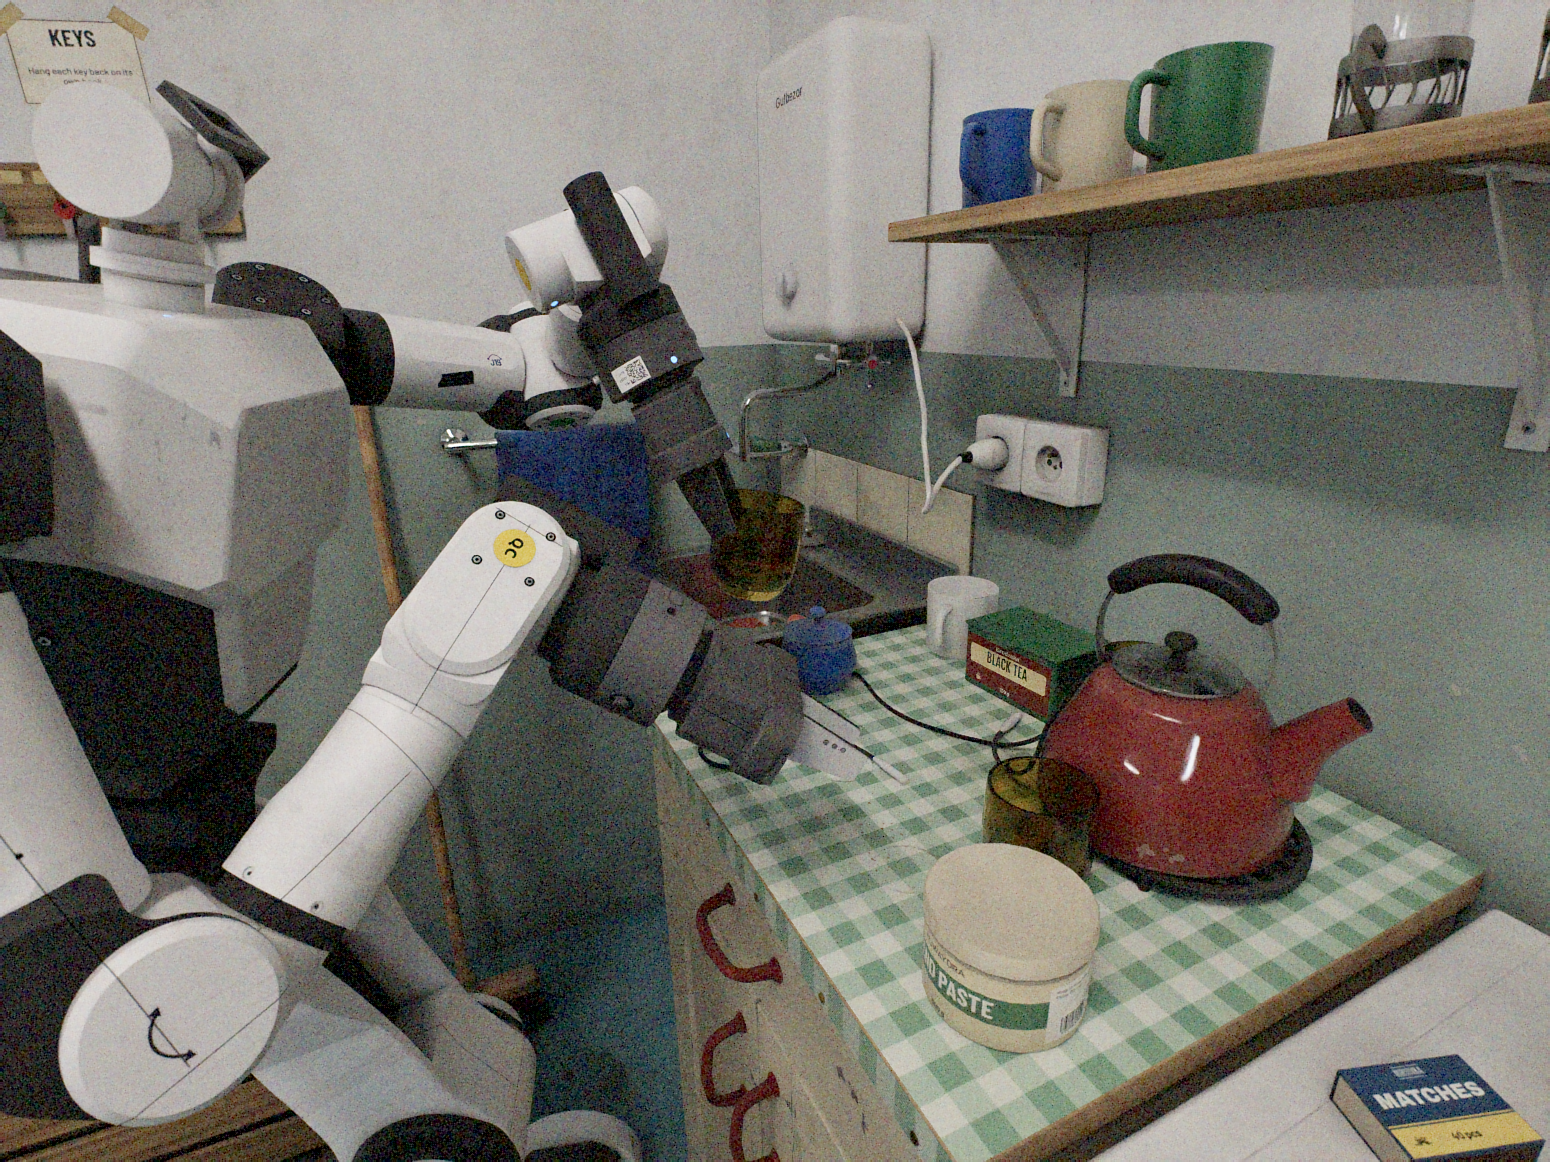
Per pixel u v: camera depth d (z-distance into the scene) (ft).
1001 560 3.402
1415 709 2.008
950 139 3.270
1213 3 2.187
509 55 4.002
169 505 1.336
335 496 1.953
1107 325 2.704
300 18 3.608
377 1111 2.079
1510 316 1.549
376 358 2.367
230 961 1.058
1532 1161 1.275
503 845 5.229
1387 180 1.572
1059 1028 1.464
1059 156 2.276
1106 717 1.928
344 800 1.283
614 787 5.463
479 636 1.384
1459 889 1.854
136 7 3.358
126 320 1.274
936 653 3.197
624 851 5.644
